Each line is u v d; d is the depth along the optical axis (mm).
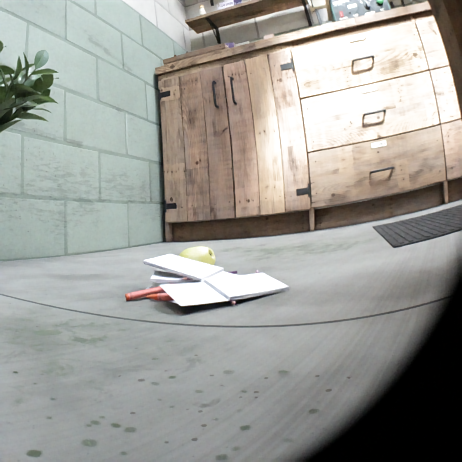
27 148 1208
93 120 1510
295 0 1992
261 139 1550
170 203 1772
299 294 405
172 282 526
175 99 1873
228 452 109
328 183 1308
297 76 1485
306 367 185
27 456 121
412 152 1063
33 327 378
